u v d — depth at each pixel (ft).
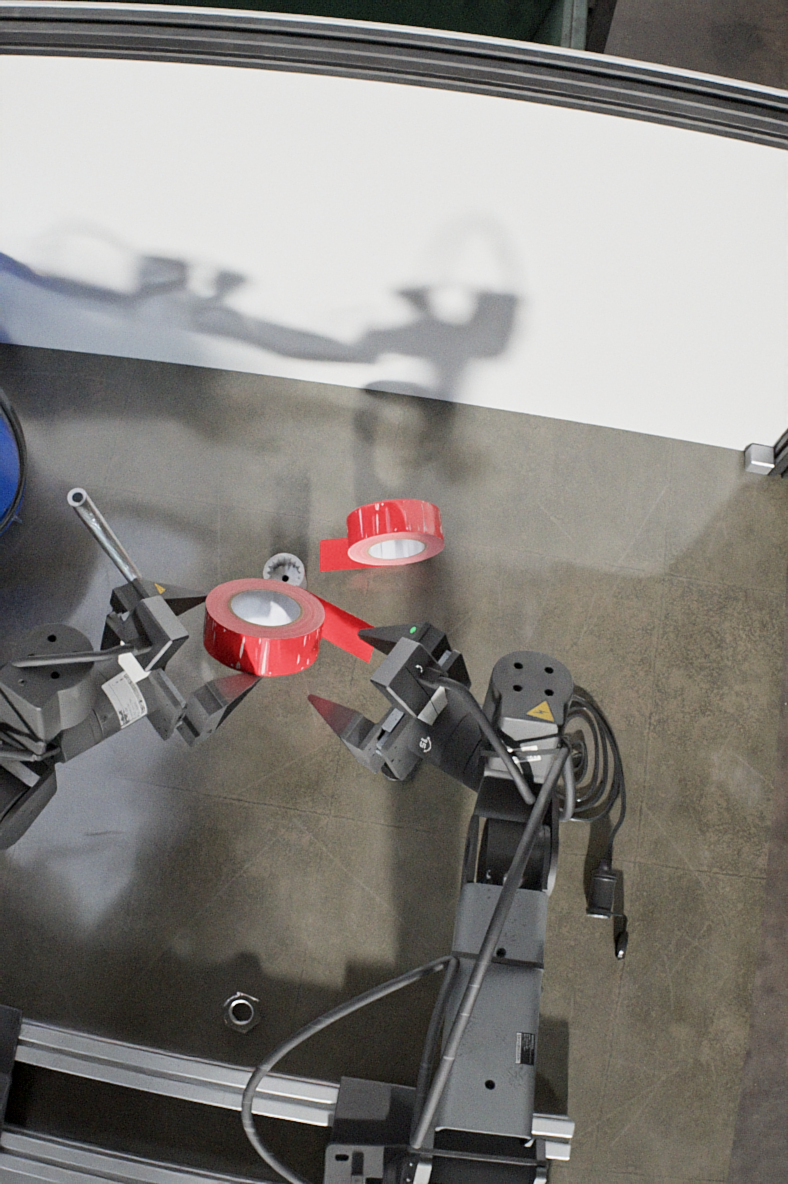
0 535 3.912
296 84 2.511
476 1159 1.885
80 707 2.413
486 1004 2.068
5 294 3.777
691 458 4.019
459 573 3.872
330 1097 3.195
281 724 3.701
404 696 2.397
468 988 1.641
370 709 3.718
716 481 3.990
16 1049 3.223
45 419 4.065
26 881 3.526
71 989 3.415
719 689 3.740
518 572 3.874
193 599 2.964
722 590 3.855
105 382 4.114
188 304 3.678
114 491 3.970
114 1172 3.110
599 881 3.455
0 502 3.759
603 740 3.676
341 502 3.956
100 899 3.511
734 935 3.473
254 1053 3.358
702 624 3.815
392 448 4.024
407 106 2.533
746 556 3.897
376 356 3.840
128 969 3.439
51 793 2.511
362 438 4.037
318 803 3.618
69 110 2.711
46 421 4.062
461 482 3.982
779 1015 5.574
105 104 2.672
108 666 2.635
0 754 2.248
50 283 3.659
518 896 2.207
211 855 3.561
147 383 4.112
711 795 3.623
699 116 2.278
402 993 3.422
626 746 3.678
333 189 2.919
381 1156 3.090
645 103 2.249
